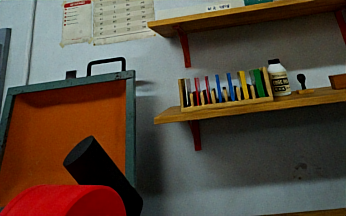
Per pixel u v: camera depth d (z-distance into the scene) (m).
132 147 0.733
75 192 0.178
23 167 0.817
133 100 0.794
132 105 0.787
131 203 0.238
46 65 1.028
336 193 0.754
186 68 0.943
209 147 0.844
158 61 0.967
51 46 1.053
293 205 0.759
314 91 0.764
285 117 0.842
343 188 0.756
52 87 0.856
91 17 1.070
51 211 0.168
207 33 0.977
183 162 0.840
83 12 1.084
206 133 0.860
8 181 0.781
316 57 0.891
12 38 1.093
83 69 0.999
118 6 1.070
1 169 0.778
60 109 0.892
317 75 0.871
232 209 0.778
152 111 0.909
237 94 0.709
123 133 0.807
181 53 0.965
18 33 1.097
